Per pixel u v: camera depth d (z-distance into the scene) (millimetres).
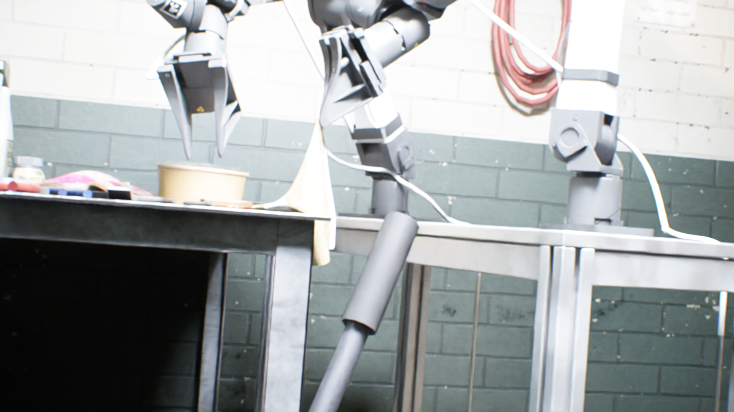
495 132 2445
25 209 1035
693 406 2547
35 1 2236
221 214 1075
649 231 1154
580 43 1245
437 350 2416
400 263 953
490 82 2443
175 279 2295
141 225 1058
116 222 1053
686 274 1109
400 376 1923
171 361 2293
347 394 2373
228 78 1314
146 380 2282
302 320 1087
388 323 2392
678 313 2539
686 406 2543
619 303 2508
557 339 1036
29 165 1990
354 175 2377
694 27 2546
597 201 1217
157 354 2287
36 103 2236
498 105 2447
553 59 2425
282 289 1083
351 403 2374
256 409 1808
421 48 2409
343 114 1365
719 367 1300
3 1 2223
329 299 2365
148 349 2283
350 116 2375
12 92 2226
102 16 2264
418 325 1917
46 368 2239
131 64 2277
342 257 2371
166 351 2291
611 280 1066
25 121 2232
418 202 2407
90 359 2258
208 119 2310
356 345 917
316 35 2360
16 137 2228
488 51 2442
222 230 1074
